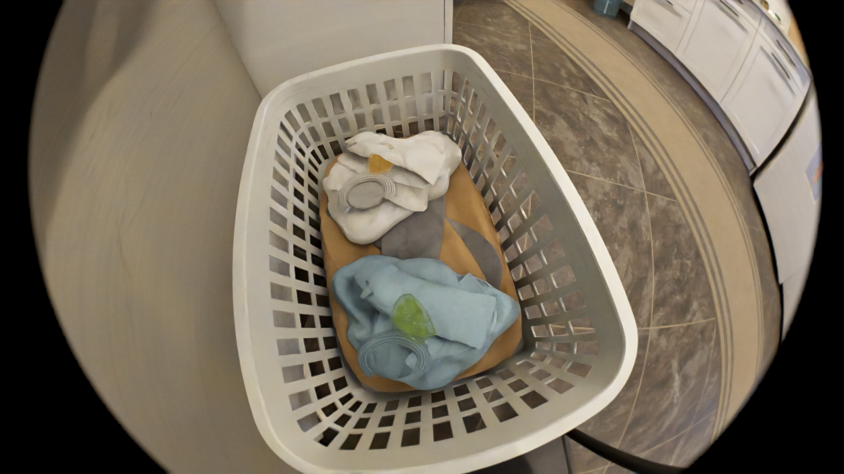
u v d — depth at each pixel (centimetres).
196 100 28.1
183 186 23.7
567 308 42.7
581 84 85.5
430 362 25.8
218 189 32.3
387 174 44.2
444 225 44.7
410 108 69.9
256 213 30.1
